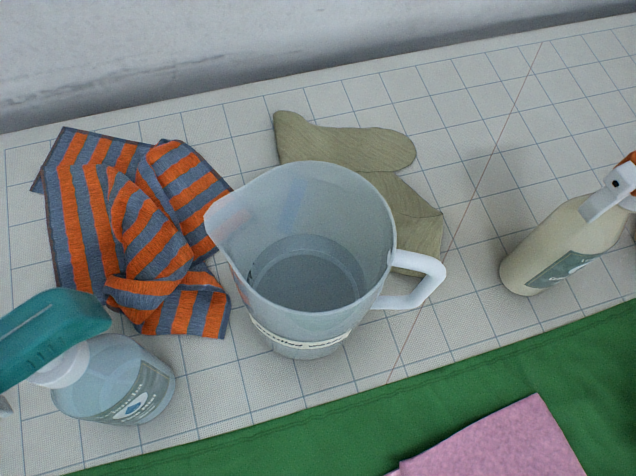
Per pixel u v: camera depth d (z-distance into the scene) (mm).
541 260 431
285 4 551
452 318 490
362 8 589
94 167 517
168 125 566
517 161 572
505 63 634
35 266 489
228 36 568
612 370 476
